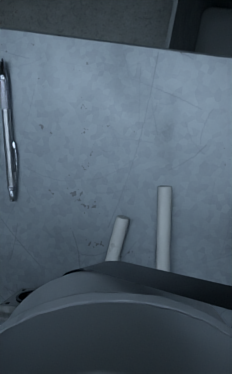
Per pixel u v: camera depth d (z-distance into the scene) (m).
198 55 0.319
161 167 0.339
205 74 0.320
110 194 0.355
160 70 0.329
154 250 0.350
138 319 0.058
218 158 0.325
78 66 0.348
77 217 0.366
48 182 0.370
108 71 0.342
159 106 0.333
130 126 0.342
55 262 0.379
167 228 0.332
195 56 0.320
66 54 0.350
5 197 0.385
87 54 0.345
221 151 0.324
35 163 0.372
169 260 0.339
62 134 0.361
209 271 0.338
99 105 0.347
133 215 0.351
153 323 0.058
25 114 0.368
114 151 0.349
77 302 0.065
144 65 0.332
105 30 1.194
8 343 0.058
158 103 0.333
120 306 0.062
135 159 0.344
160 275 0.101
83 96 0.351
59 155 0.364
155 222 0.346
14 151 0.376
